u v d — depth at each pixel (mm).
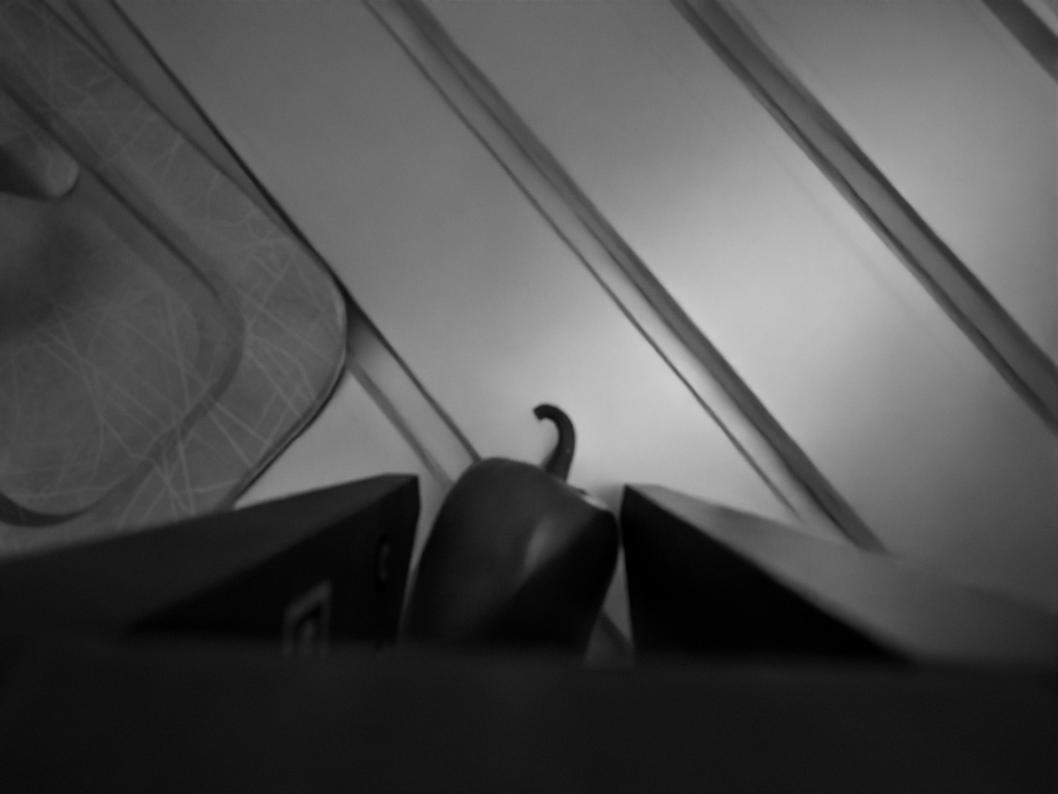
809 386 149
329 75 156
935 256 156
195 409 142
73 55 148
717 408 161
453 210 153
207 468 140
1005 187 153
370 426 149
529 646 109
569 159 154
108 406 149
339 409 149
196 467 140
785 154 154
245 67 157
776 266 152
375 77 156
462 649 108
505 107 156
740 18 158
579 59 156
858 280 151
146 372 149
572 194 157
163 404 149
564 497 116
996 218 152
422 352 150
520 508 114
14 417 149
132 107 147
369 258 152
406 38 170
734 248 152
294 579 59
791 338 150
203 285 150
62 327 150
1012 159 154
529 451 148
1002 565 145
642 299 163
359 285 152
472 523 116
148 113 147
